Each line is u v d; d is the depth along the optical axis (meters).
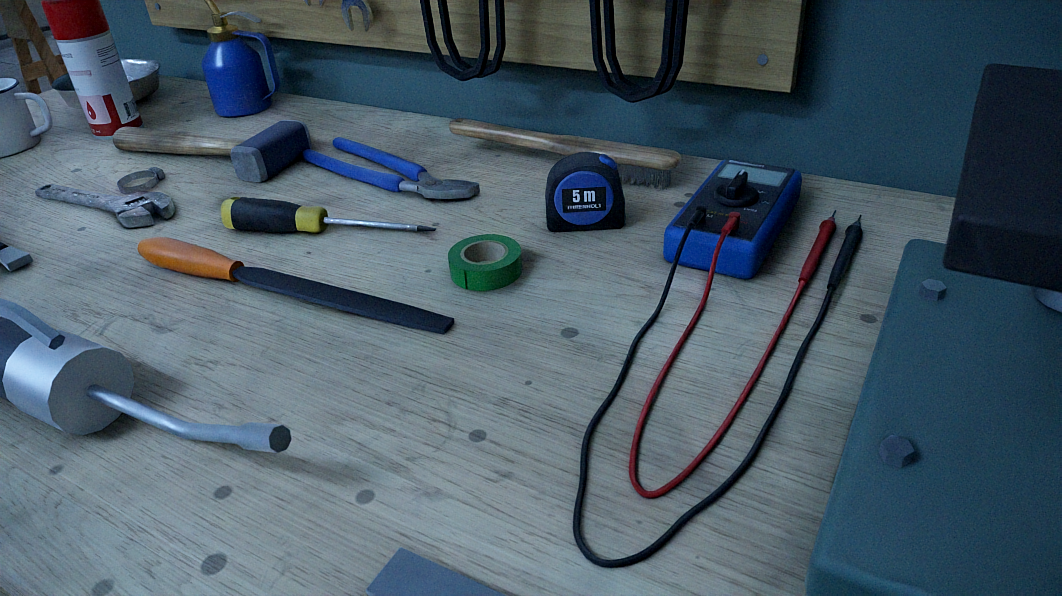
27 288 0.663
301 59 1.042
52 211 0.796
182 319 0.605
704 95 0.777
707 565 0.384
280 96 1.077
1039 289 0.496
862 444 0.400
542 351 0.542
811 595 0.355
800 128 0.745
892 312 0.499
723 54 0.713
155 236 0.732
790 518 0.406
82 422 0.484
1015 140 0.320
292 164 0.862
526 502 0.426
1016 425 0.404
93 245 0.724
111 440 0.490
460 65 0.837
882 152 0.717
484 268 0.607
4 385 0.481
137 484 0.455
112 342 0.584
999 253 0.269
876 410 0.421
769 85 0.707
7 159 0.937
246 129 0.970
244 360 0.554
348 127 0.952
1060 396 0.420
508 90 0.896
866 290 0.581
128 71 1.151
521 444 0.465
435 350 0.551
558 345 0.547
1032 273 0.267
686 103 0.792
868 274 0.600
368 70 0.991
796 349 0.526
